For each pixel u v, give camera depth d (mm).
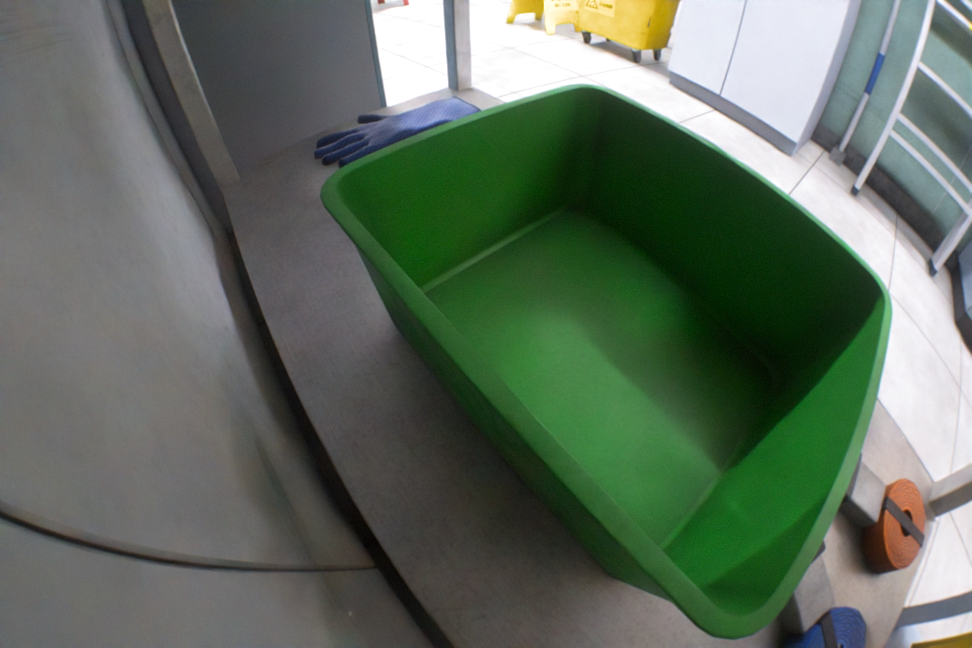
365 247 219
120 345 154
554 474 144
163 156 412
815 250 242
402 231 336
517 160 368
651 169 355
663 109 1044
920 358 483
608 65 1273
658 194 363
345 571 291
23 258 86
